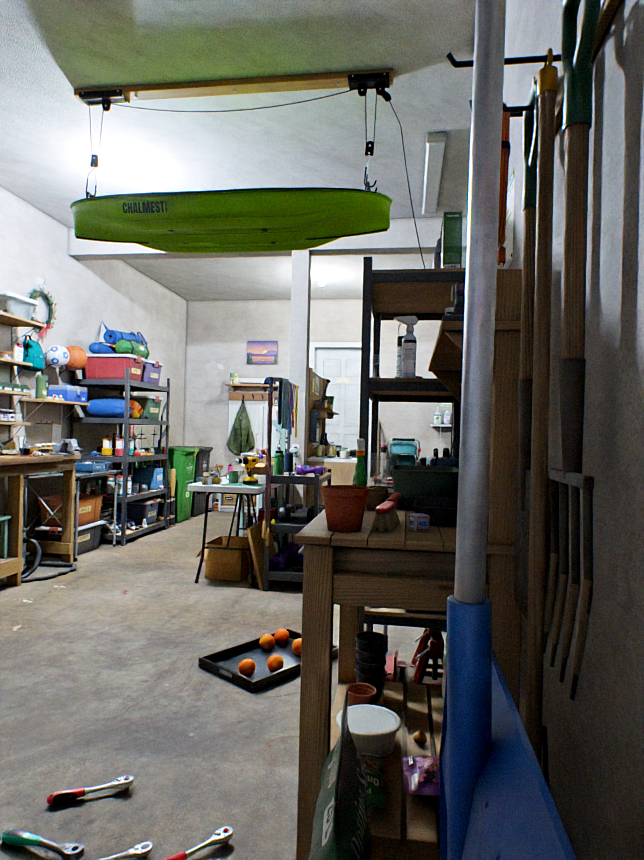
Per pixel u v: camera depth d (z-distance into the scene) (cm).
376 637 209.3
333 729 181.5
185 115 360.8
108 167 435.3
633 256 76.5
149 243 346.1
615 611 80.0
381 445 752.4
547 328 99.5
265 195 292.4
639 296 74.2
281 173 438.4
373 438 297.9
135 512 626.3
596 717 86.8
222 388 866.1
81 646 303.3
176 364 841.6
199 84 324.6
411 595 133.7
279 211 294.3
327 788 111.5
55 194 488.2
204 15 273.5
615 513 80.9
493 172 57.2
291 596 405.3
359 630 224.7
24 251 505.8
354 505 140.9
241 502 527.5
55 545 478.3
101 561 497.8
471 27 277.3
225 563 446.4
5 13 275.4
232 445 854.3
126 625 337.4
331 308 843.8
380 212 308.4
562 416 84.9
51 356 521.1
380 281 224.9
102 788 180.6
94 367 583.9
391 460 758.1
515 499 124.6
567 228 84.6
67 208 518.8
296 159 415.4
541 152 100.2
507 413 130.5
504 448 130.6
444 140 372.3
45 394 504.9
